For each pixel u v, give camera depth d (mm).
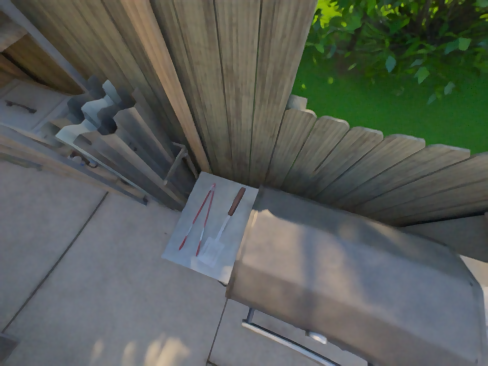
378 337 559
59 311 1547
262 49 611
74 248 1724
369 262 583
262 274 596
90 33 809
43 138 974
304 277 581
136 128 924
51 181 1982
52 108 1014
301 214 657
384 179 1000
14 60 1221
